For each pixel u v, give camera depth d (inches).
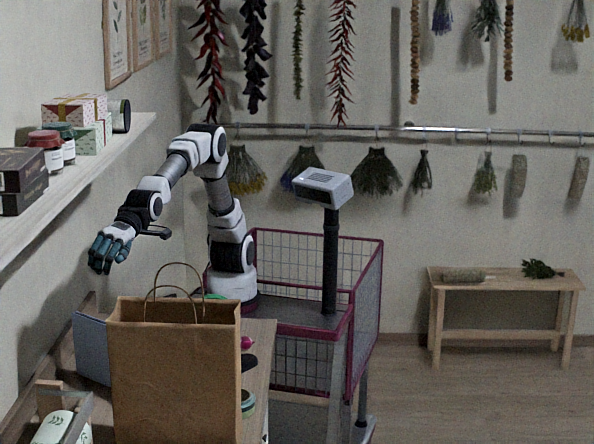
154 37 129.33
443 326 167.54
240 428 70.61
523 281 154.72
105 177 102.26
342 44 141.46
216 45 144.24
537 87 152.11
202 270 166.24
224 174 91.62
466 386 152.06
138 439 67.41
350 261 164.22
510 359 162.35
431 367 159.53
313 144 157.52
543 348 166.82
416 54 141.36
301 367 116.15
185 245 164.81
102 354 78.79
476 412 142.95
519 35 149.38
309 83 154.06
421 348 167.51
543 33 149.01
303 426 127.88
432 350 166.47
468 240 161.80
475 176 157.88
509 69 141.22
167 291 146.82
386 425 139.25
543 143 155.26
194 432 66.98
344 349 101.77
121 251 69.61
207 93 155.49
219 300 68.70
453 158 157.03
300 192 94.75
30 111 74.23
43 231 78.98
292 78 144.44
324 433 125.94
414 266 163.93
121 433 67.23
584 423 138.36
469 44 150.39
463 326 167.35
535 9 147.76
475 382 153.49
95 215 98.00
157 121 134.26
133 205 75.47
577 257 161.80
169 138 145.49
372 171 152.90
